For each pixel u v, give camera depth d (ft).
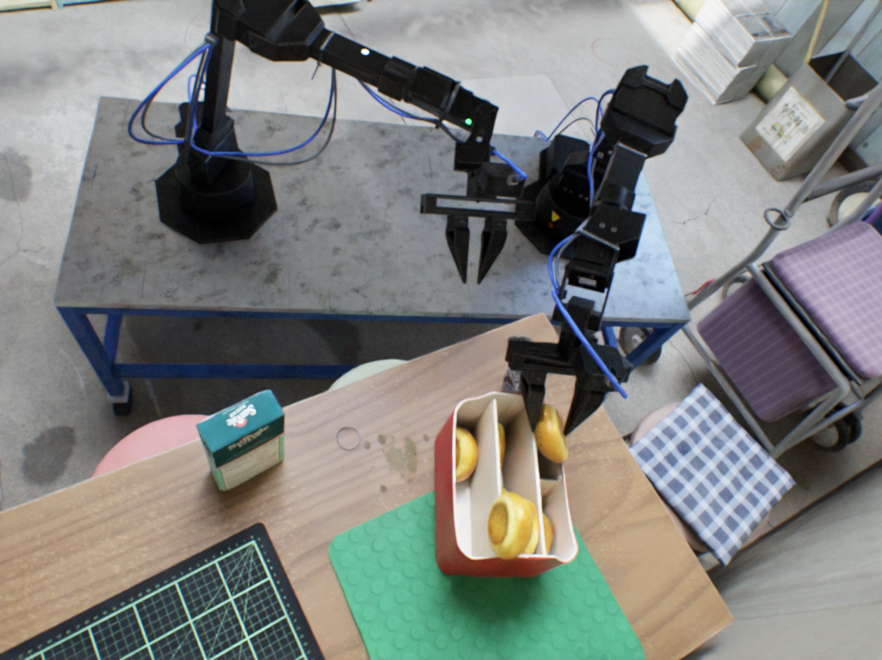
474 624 2.650
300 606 2.552
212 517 2.656
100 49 6.256
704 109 7.846
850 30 7.319
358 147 4.201
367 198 4.005
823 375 4.282
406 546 2.747
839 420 5.380
